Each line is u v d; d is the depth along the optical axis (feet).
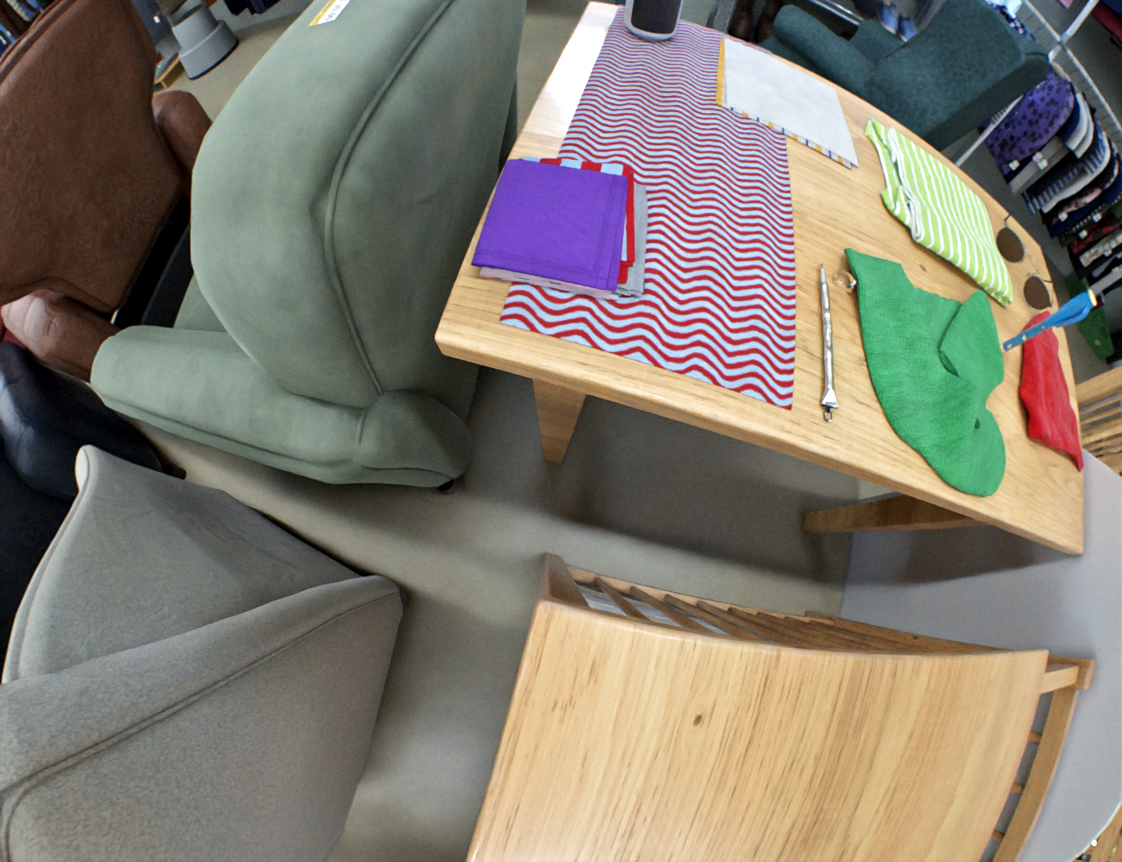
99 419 2.236
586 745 0.508
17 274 1.016
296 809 1.062
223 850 0.543
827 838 0.459
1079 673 0.523
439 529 3.178
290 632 1.170
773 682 0.537
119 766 0.319
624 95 1.084
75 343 1.758
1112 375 0.955
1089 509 0.761
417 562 3.116
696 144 1.037
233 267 0.617
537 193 0.909
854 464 0.837
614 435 3.364
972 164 4.367
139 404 1.307
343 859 2.397
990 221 1.101
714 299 0.914
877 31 2.703
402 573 3.093
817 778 0.494
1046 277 1.071
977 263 0.931
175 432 1.379
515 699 0.523
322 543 3.124
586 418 3.392
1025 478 0.824
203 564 1.230
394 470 1.596
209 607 0.992
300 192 0.553
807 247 0.968
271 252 0.599
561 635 0.544
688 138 1.042
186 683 0.605
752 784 0.495
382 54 0.561
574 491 3.261
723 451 3.345
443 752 2.757
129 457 2.380
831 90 1.183
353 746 1.818
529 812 0.478
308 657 1.238
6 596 1.010
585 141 1.025
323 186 0.581
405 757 2.729
